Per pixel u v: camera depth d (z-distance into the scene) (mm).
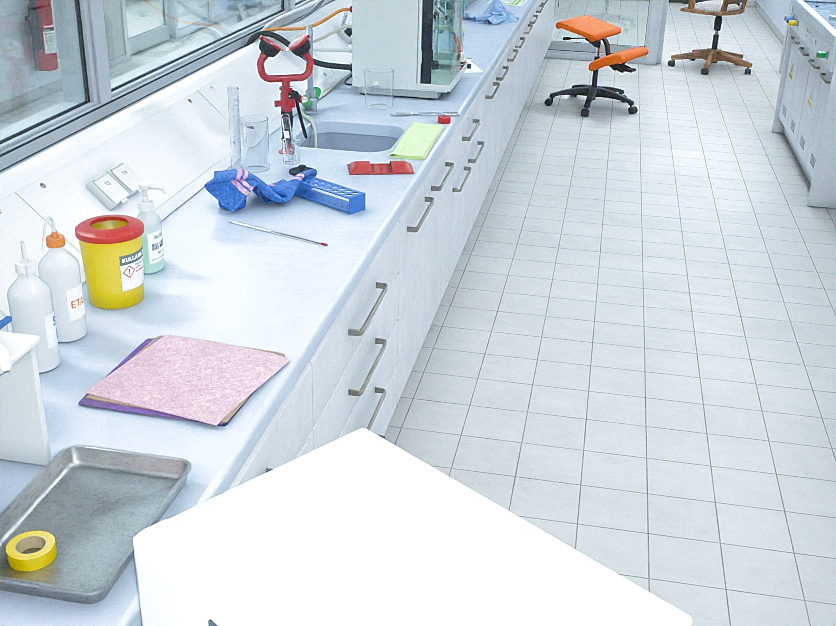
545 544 1167
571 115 7342
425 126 3425
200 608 1066
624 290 4476
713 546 2849
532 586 1101
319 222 2570
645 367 3820
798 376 3785
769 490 3106
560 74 8642
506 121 5776
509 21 5526
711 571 2750
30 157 2465
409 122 3503
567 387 3664
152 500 1480
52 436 1631
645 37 9064
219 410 1698
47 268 1868
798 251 4969
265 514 1205
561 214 5373
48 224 2217
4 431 1541
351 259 2350
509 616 1057
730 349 3975
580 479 3135
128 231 2019
